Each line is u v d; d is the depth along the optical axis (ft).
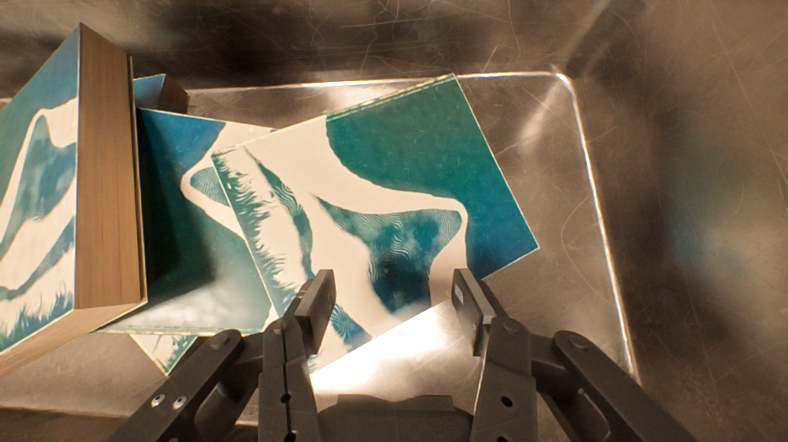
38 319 0.428
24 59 0.940
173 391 0.197
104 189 0.495
